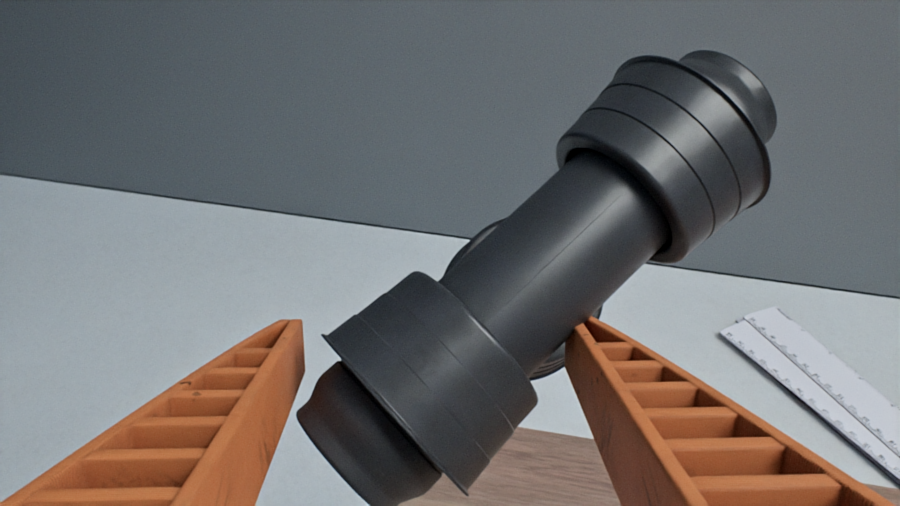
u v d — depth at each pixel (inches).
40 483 3.15
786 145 20.00
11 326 19.24
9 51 22.32
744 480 3.13
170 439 3.75
